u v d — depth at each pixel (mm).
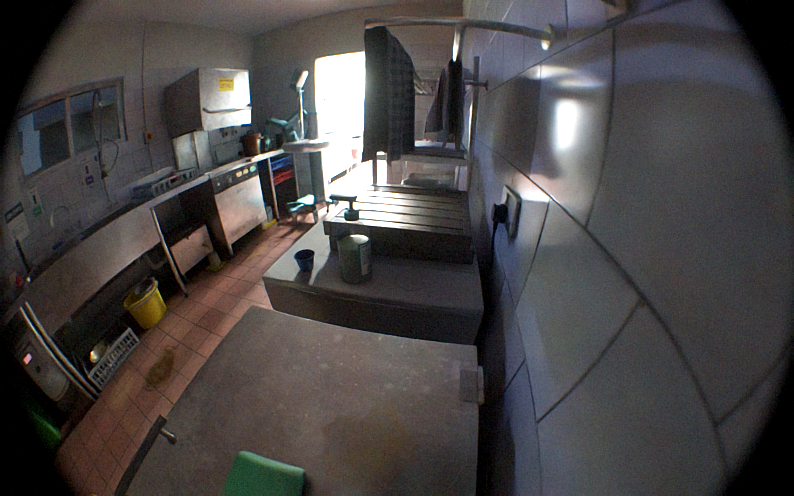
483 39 760
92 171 835
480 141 940
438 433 251
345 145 4685
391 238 628
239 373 303
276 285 577
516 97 417
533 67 302
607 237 158
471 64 1266
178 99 1353
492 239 513
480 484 296
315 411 271
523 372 292
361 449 231
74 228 703
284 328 398
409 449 233
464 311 502
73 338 642
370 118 378
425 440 243
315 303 577
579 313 189
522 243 388
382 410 281
